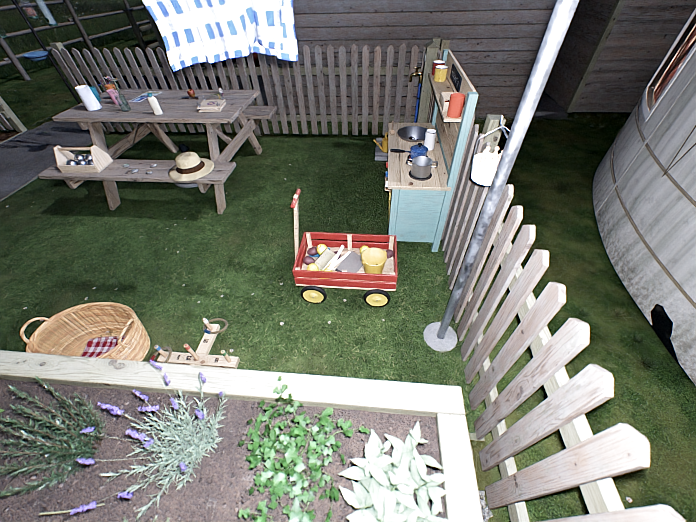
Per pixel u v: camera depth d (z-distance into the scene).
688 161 1.633
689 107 1.704
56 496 0.761
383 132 3.540
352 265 1.919
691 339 1.523
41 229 2.532
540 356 0.855
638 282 1.850
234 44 0.758
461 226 1.707
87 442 0.777
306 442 0.761
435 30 3.407
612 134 3.546
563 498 1.213
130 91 2.813
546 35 0.710
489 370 1.212
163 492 0.760
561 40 0.704
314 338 1.747
